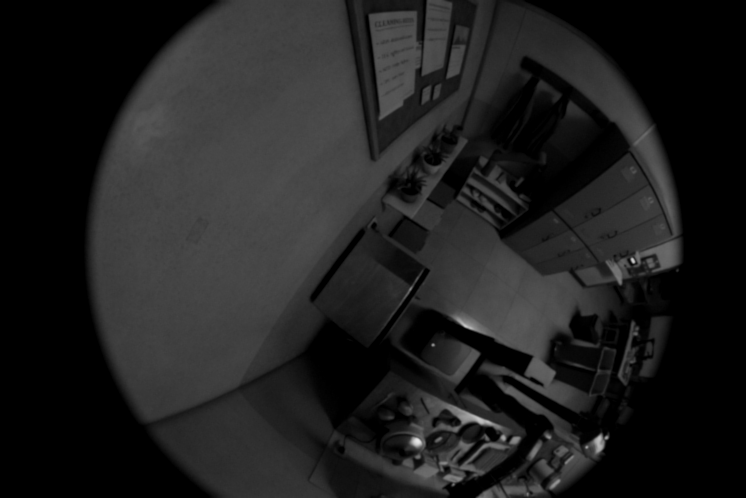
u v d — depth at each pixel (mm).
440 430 683
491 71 737
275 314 608
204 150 146
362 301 775
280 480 220
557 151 878
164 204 121
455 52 414
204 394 311
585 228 829
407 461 612
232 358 440
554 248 1280
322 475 346
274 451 351
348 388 1264
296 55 153
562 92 468
